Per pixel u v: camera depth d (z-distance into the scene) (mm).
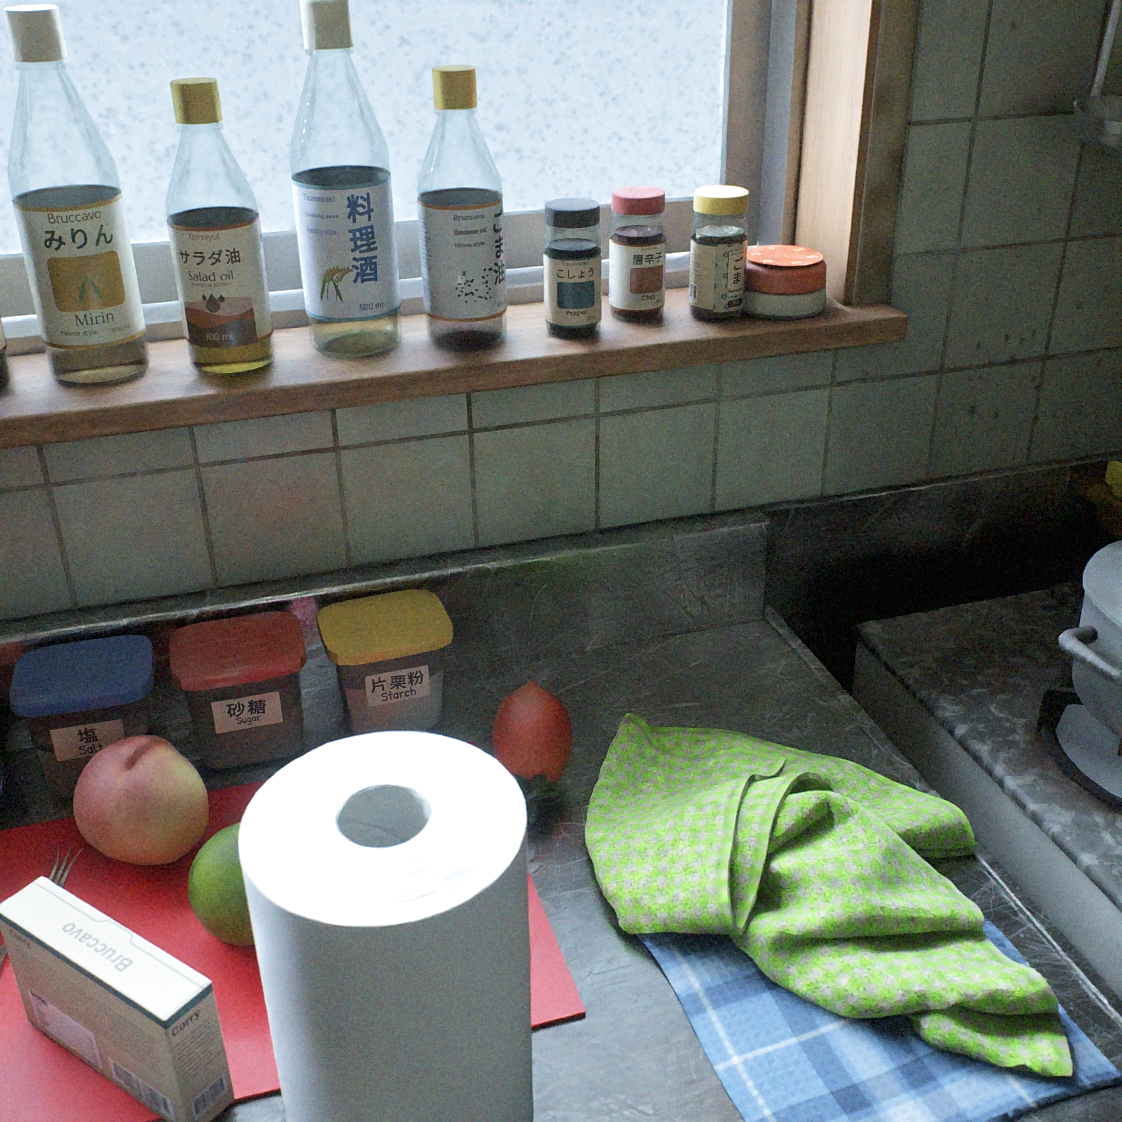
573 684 1009
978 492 1122
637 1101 668
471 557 998
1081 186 1020
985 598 1181
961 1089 670
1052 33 952
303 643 907
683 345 946
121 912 790
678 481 1035
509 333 963
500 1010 566
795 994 728
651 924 756
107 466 893
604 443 999
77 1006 662
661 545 1028
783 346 971
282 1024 563
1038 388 1099
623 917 767
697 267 964
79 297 841
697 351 952
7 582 910
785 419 1038
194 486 918
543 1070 686
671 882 763
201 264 846
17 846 845
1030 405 1105
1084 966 740
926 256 1007
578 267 922
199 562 945
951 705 967
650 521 1045
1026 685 989
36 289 846
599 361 932
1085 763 898
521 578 1003
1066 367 1097
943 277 1021
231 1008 722
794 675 1016
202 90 810
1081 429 1133
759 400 1023
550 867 825
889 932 729
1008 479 1125
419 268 1035
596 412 985
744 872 762
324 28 827
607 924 780
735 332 958
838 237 1003
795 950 732
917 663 1018
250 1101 671
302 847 542
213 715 888
